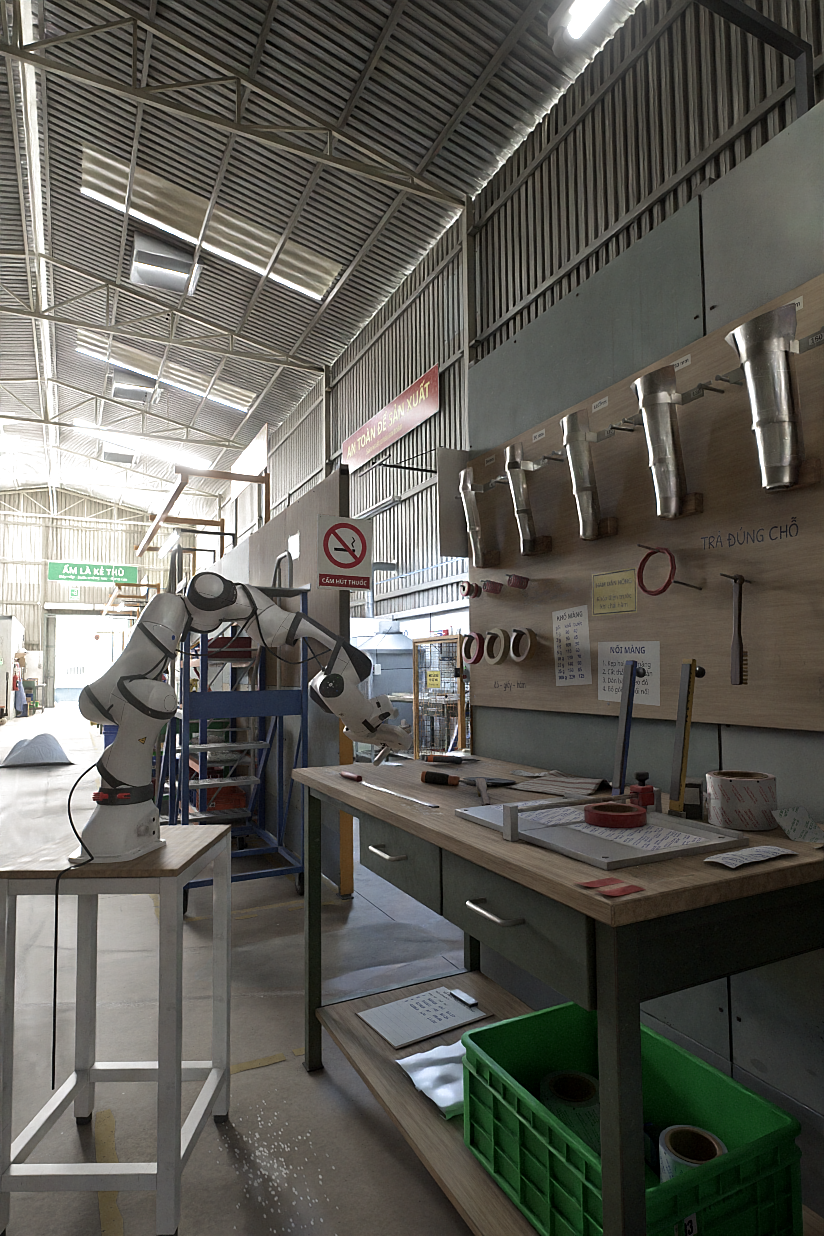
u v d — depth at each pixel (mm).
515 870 1040
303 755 3526
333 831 3602
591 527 1744
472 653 2359
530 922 1041
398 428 9733
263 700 3473
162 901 1424
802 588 1301
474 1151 1368
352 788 1719
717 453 1477
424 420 9020
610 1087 895
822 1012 1271
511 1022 1480
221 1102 1760
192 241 9840
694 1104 1325
